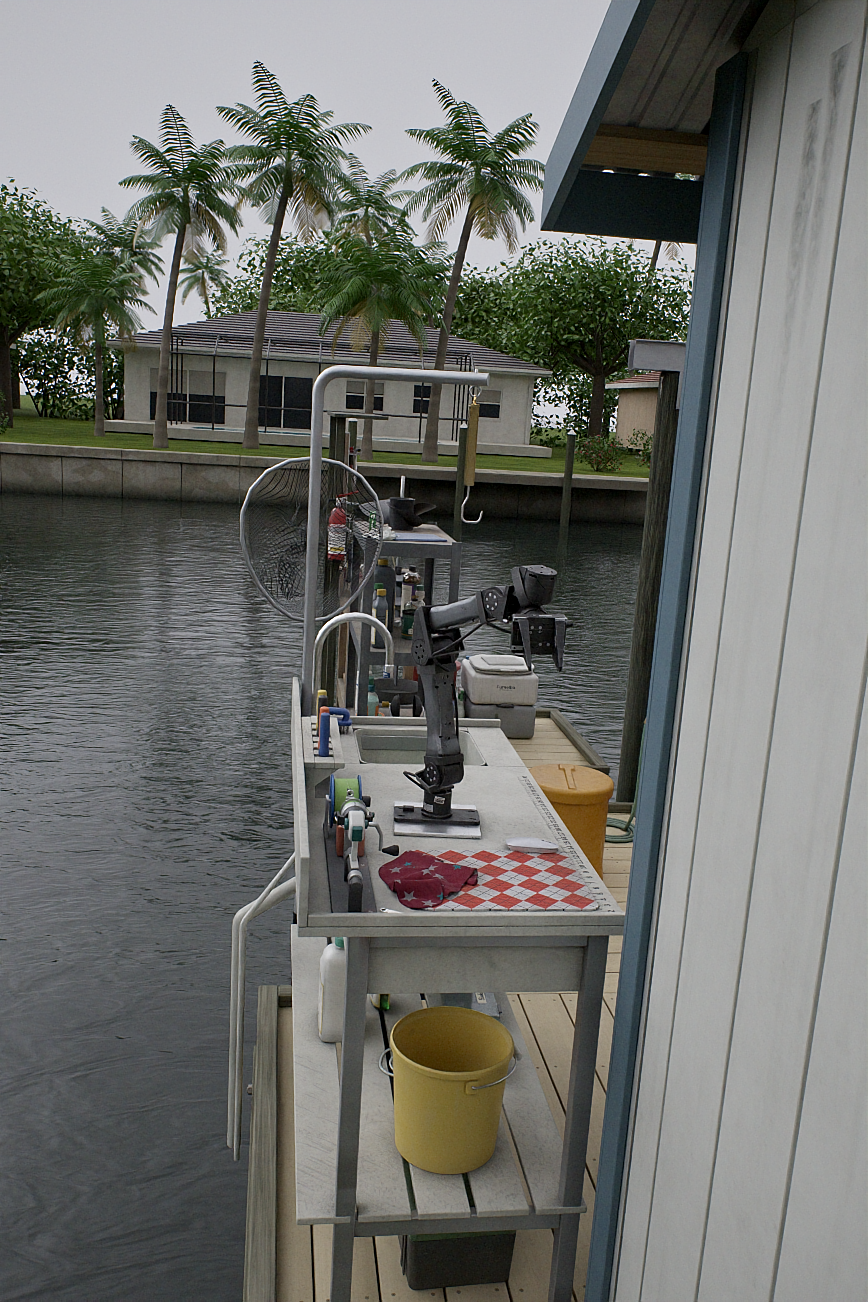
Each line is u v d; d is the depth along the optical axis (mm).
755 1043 1455
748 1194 1463
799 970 1342
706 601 1666
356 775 2738
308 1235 2458
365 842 2322
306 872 1907
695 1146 1645
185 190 30391
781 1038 1383
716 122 1640
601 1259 2021
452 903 2050
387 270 30489
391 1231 2137
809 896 1323
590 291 43130
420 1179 2221
